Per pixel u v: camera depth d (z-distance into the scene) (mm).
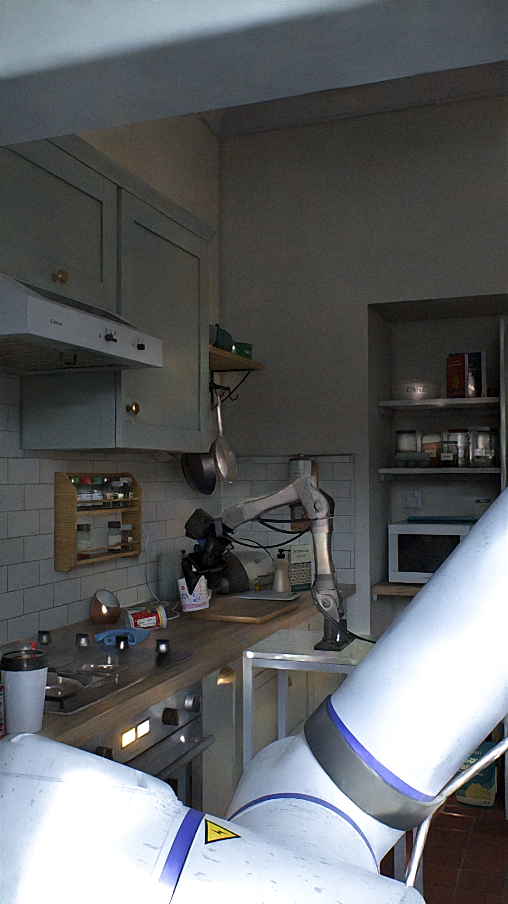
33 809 391
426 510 3940
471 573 496
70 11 81
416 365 3973
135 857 387
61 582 2587
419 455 3694
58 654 2152
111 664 2023
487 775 3439
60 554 2543
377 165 3573
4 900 375
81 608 2690
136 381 2399
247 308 3767
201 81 85
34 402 2400
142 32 79
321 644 2243
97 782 398
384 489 3849
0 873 380
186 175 3495
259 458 3721
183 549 3401
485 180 3413
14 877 379
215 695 2272
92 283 2170
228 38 77
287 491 2317
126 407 2324
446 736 486
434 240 3480
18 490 2391
